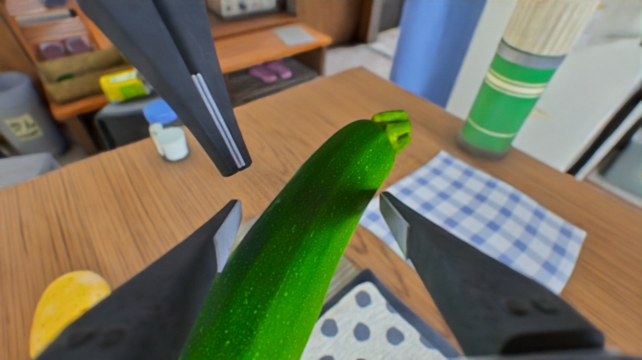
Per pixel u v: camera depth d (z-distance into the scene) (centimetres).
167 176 44.2
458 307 6.8
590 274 35.7
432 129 55.3
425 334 28.8
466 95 142.3
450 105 151.0
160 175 44.3
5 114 124.1
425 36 155.0
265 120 55.2
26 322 29.5
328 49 251.8
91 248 35.4
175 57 10.8
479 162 49.3
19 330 28.9
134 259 34.6
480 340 6.0
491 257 7.7
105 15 10.0
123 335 5.5
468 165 48.4
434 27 150.2
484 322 5.9
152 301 6.5
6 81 133.1
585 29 100.5
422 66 164.5
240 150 11.8
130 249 35.5
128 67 141.0
